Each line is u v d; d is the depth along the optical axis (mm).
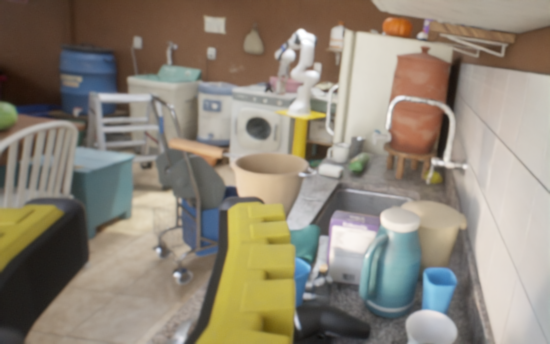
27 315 82
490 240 758
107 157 2407
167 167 2030
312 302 679
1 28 4022
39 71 4120
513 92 747
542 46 627
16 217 90
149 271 2057
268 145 3642
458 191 1309
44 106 4082
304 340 625
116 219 2526
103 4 3978
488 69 1067
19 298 79
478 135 1076
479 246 850
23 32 4032
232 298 81
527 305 502
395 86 1568
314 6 3996
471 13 598
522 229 571
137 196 2890
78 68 3651
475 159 1068
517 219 603
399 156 1577
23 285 81
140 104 3621
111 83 3913
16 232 86
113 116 3990
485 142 958
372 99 1938
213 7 3992
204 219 2030
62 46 3622
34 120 1971
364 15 4018
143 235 2387
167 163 2031
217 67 4122
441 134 2202
